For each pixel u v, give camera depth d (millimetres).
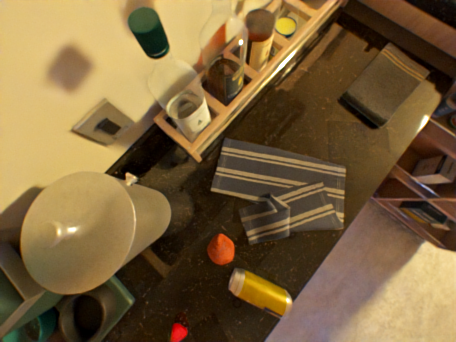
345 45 459
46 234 178
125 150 351
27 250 208
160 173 408
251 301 306
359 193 384
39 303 275
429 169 801
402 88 412
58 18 157
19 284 243
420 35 456
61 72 185
